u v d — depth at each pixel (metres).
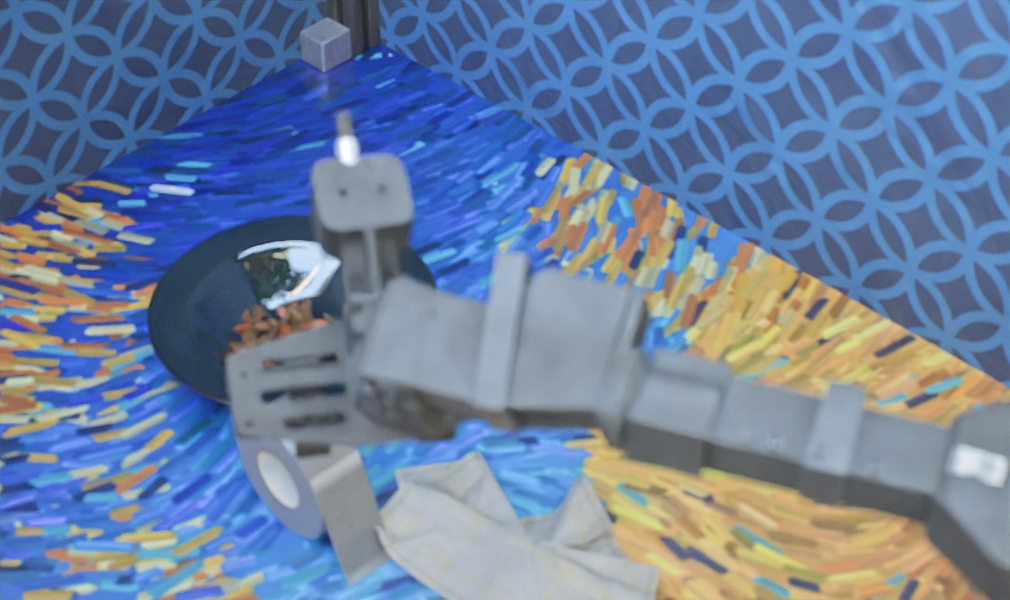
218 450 1.280
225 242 1.409
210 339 1.341
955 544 0.637
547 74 1.558
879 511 0.662
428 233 1.483
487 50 1.604
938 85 1.234
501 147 1.582
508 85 1.608
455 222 1.495
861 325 1.392
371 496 1.182
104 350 1.365
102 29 1.475
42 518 1.224
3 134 1.444
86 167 1.542
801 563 1.195
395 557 1.191
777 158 1.398
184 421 1.304
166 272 1.376
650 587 1.166
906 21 1.225
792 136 1.372
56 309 1.404
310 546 1.207
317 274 1.409
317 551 1.204
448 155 1.572
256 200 1.519
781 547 1.207
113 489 1.247
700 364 0.698
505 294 0.700
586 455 1.278
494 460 1.274
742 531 1.219
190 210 1.508
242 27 1.612
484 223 1.494
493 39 1.589
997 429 0.663
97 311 1.402
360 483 1.174
